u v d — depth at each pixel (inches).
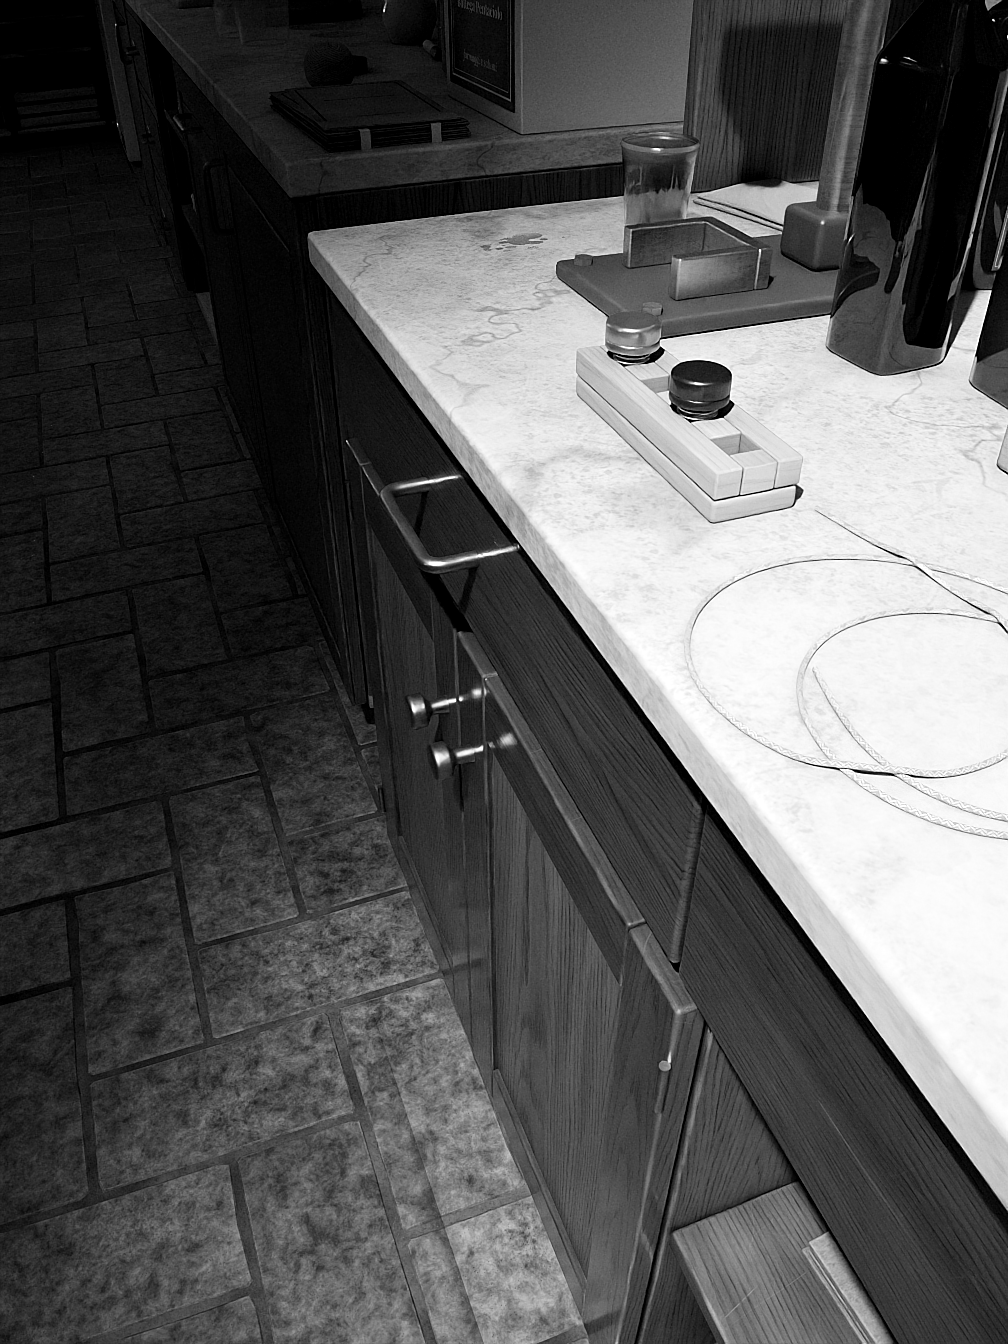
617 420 23.83
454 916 42.68
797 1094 16.98
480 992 41.12
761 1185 28.69
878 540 20.44
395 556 37.67
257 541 88.16
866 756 15.71
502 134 48.87
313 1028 52.25
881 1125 14.67
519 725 28.34
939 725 16.22
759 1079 18.26
